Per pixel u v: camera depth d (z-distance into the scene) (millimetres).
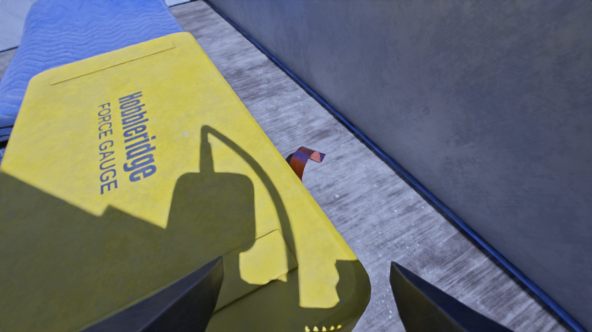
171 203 165
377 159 330
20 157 211
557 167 171
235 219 153
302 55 424
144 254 144
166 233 152
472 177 233
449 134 236
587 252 174
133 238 151
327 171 325
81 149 210
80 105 256
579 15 134
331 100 401
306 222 148
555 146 168
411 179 305
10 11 674
